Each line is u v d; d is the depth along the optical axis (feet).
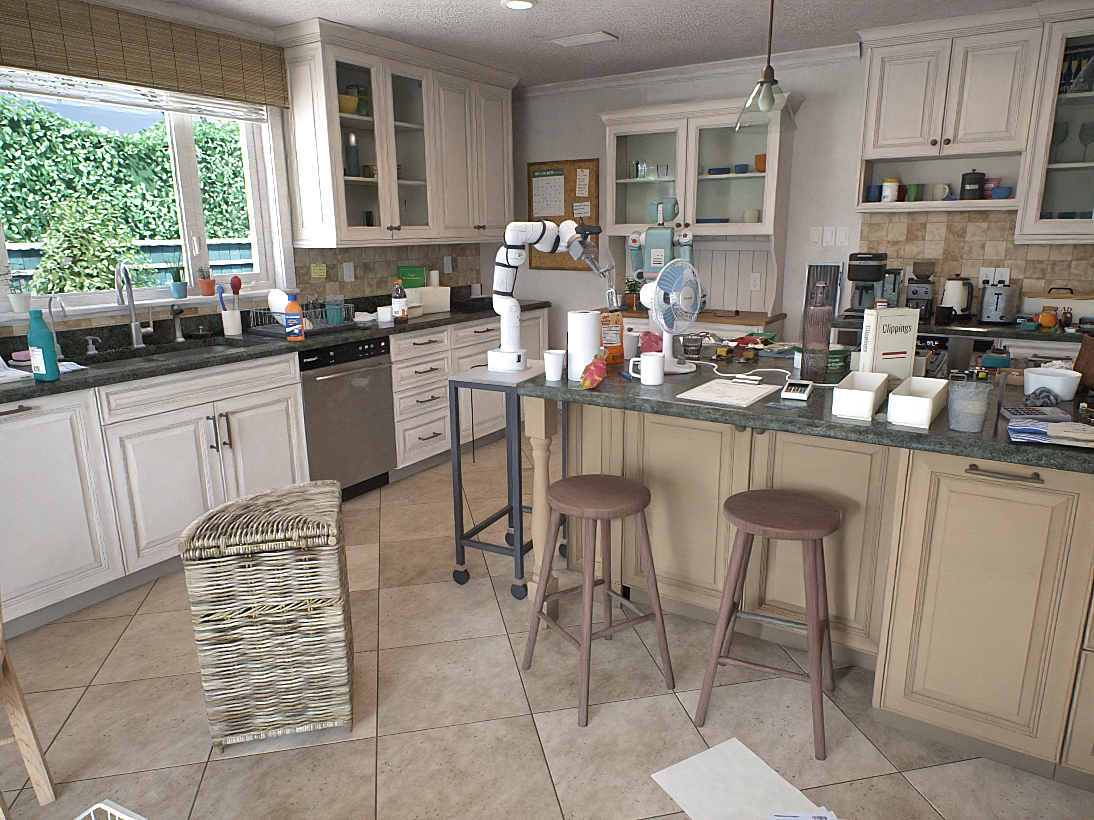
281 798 6.181
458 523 9.616
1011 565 5.895
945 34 12.267
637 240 14.381
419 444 13.960
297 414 11.470
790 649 8.270
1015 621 5.965
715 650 6.850
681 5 11.287
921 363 8.128
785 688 7.576
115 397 9.110
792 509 6.775
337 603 6.632
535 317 16.776
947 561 6.151
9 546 8.304
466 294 17.691
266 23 12.035
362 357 12.446
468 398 15.055
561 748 6.739
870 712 7.190
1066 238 11.872
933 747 6.701
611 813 5.987
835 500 7.438
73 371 9.071
